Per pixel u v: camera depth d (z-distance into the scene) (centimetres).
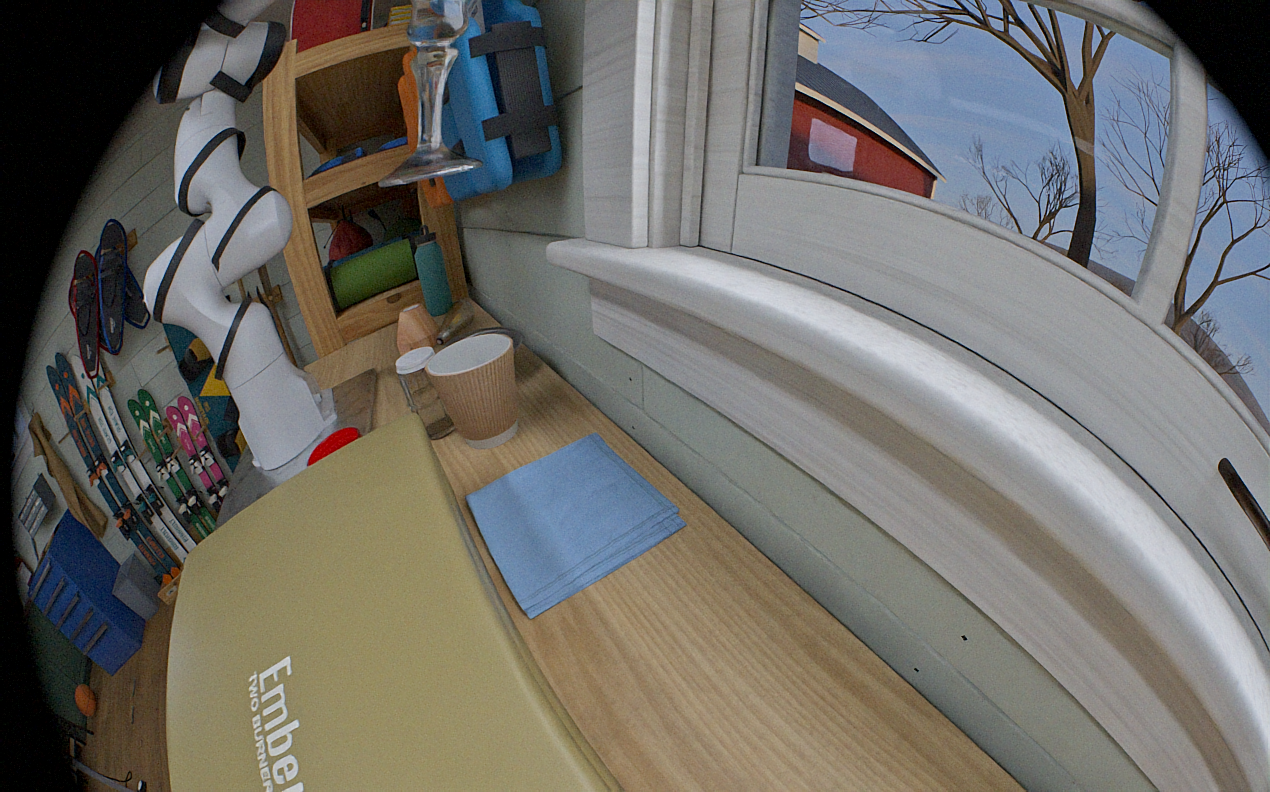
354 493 21.5
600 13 14.0
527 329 64.3
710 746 21.5
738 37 14.5
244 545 16.7
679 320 28.6
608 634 26.9
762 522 34.8
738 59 16.1
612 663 25.3
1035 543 13.8
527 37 16.4
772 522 33.7
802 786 19.3
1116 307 9.0
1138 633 8.9
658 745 21.4
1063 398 13.8
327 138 65.6
